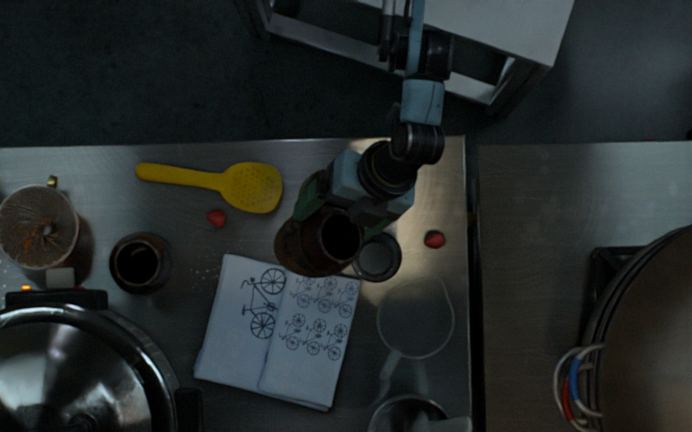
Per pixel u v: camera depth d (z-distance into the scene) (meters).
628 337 2.306
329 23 3.375
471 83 3.231
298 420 2.550
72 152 2.564
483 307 2.736
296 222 2.236
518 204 2.742
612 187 2.743
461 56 3.373
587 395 2.497
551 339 2.734
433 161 2.065
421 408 2.489
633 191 2.743
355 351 2.553
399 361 2.553
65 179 2.562
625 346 2.306
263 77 3.371
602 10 3.377
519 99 3.000
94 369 2.272
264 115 3.368
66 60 3.372
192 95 3.370
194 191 2.562
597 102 3.370
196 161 2.563
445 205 2.561
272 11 3.227
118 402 2.271
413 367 2.553
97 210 2.561
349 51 3.233
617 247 2.671
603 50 3.374
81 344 2.288
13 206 2.489
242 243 2.559
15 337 2.289
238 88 3.370
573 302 2.736
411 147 2.042
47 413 2.244
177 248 2.559
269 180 2.555
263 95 3.370
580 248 2.739
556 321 2.735
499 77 3.259
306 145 2.564
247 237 2.559
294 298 2.539
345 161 2.129
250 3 2.933
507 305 2.736
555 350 2.733
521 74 2.717
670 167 2.744
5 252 2.472
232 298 2.546
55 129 3.367
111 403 2.265
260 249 2.559
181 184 2.562
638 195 2.743
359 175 2.121
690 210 2.742
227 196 2.555
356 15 3.376
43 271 2.557
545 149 2.745
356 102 3.369
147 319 2.555
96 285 2.557
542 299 2.736
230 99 3.369
